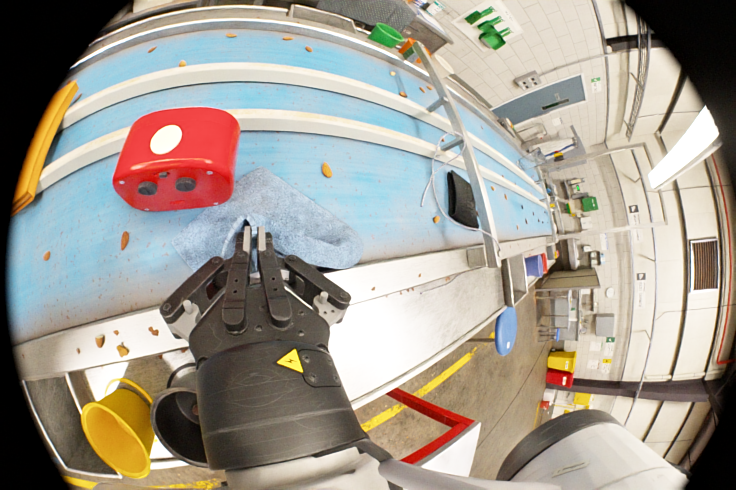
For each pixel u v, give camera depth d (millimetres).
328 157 258
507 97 2039
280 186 207
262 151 207
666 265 1747
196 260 163
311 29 213
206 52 128
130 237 118
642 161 1731
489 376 2236
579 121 2117
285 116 192
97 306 86
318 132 242
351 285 241
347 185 273
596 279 2786
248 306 108
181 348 135
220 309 99
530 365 3393
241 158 192
